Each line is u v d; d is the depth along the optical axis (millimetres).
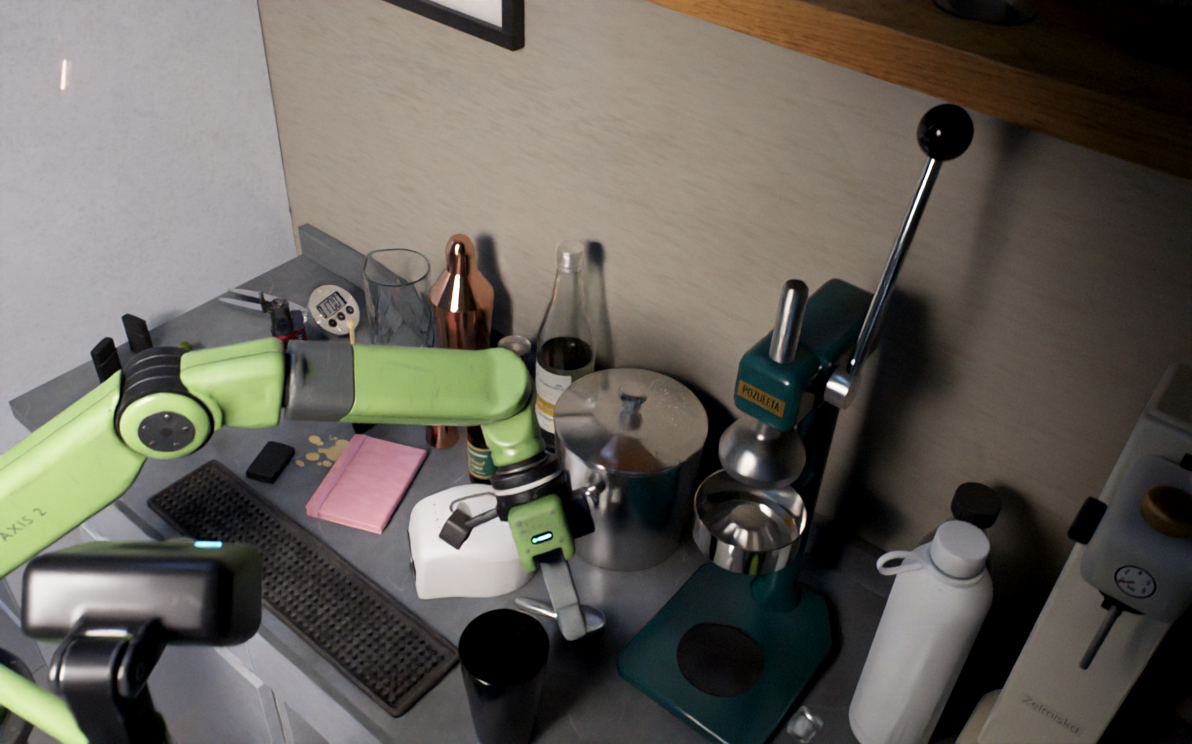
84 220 1392
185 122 1452
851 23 697
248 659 1301
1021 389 973
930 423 1059
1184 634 984
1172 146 605
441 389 850
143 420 766
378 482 1272
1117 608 751
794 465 873
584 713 1053
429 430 1337
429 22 1257
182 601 444
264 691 1353
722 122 1049
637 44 1071
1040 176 866
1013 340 954
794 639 1109
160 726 459
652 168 1138
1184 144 601
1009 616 1111
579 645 1117
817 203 1021
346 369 825
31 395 1379
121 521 1379
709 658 1084
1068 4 738
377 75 1370
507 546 1135
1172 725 1022
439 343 1377
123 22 1319
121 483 809
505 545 1134
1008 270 924
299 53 1459
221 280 1623
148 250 1493
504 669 1029
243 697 1402
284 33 1460
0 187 1283
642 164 1144
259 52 1501
